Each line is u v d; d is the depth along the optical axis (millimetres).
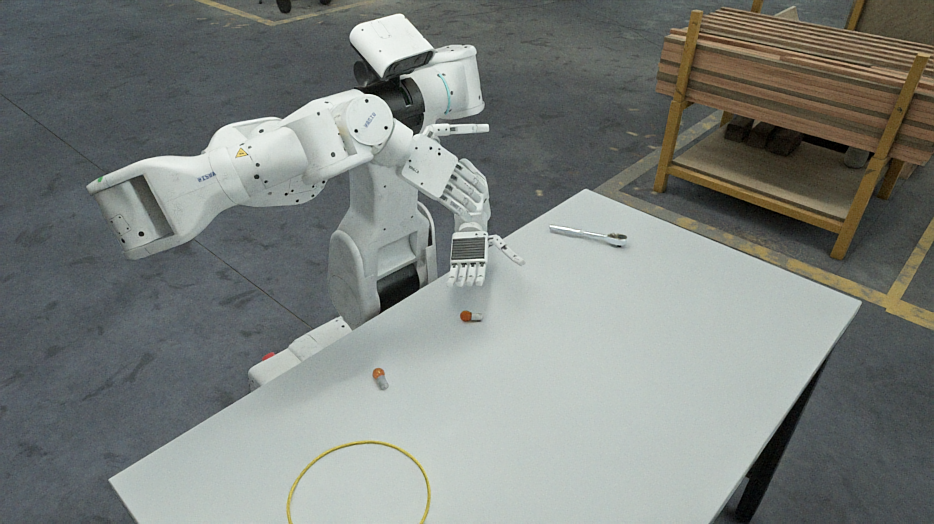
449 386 1153
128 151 3721
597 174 3534
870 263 2858
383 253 1416
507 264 1463
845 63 2682
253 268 2788
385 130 973
